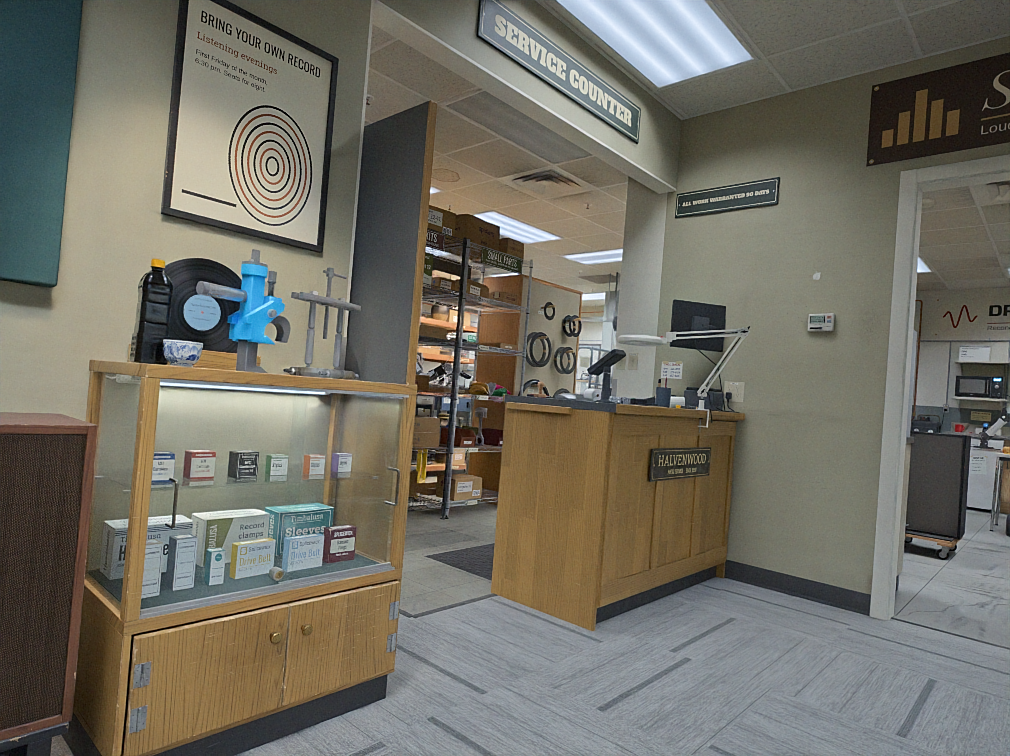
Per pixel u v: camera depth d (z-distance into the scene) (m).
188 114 1.761
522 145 4.489
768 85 3.415
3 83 1.422
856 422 3.137
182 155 1.754
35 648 1.200
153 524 1.624
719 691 2.094
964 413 7.911
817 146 3.349
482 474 5.367
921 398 8.231
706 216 3.752
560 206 5.869
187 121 1.760
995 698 2.210
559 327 5.633
